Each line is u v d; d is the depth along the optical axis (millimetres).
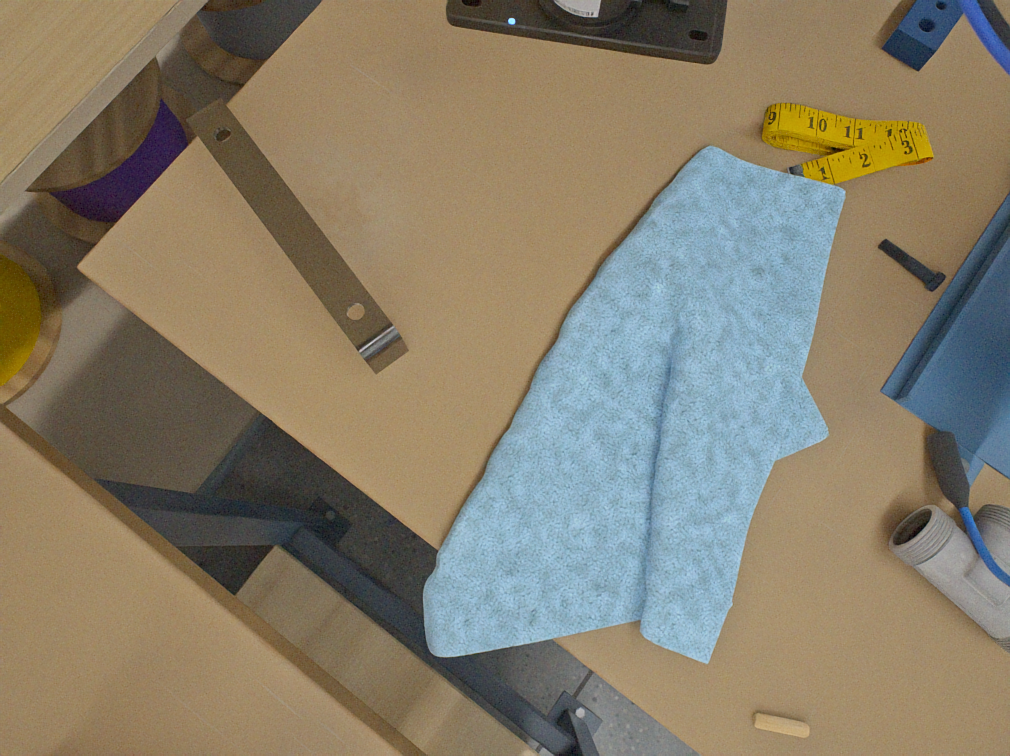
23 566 434
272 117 497
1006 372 459
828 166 480
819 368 461
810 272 470
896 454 450
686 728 416
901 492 445
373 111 499
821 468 448
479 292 471
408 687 1001
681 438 421
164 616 428
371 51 509
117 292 470
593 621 424
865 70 507
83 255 1197
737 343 446
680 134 496
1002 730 416
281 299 470
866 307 470
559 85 503
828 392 458
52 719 416
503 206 484
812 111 477
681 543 414
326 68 506
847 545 438
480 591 424
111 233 479
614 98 501
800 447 446
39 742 413
